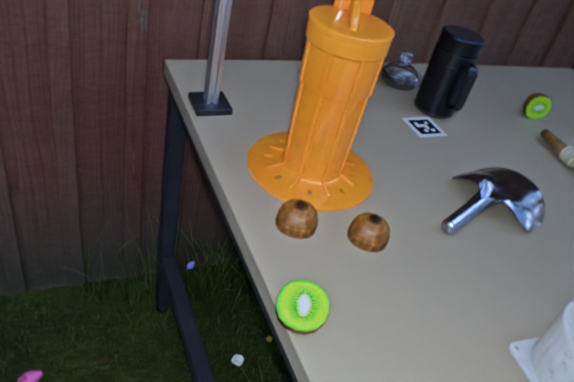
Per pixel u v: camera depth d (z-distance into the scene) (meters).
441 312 0.614
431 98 0.977
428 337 0.581
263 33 1.124
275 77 0.995
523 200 0.776
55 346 1.248
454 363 0.559
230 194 0.703
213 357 1.315
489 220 0.776
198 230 1.449
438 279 0.656
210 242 1.498
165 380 1.240
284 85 0.976
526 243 0.751
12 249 1.239
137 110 1.121
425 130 0.952
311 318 0.530
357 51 0.611
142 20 0.996
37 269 1.326
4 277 1.302
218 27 0.768
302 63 0.663
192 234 1.433
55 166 1.149
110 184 1.237
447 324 0.601
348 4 0.666
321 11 0.644
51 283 1.376
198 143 0.801
